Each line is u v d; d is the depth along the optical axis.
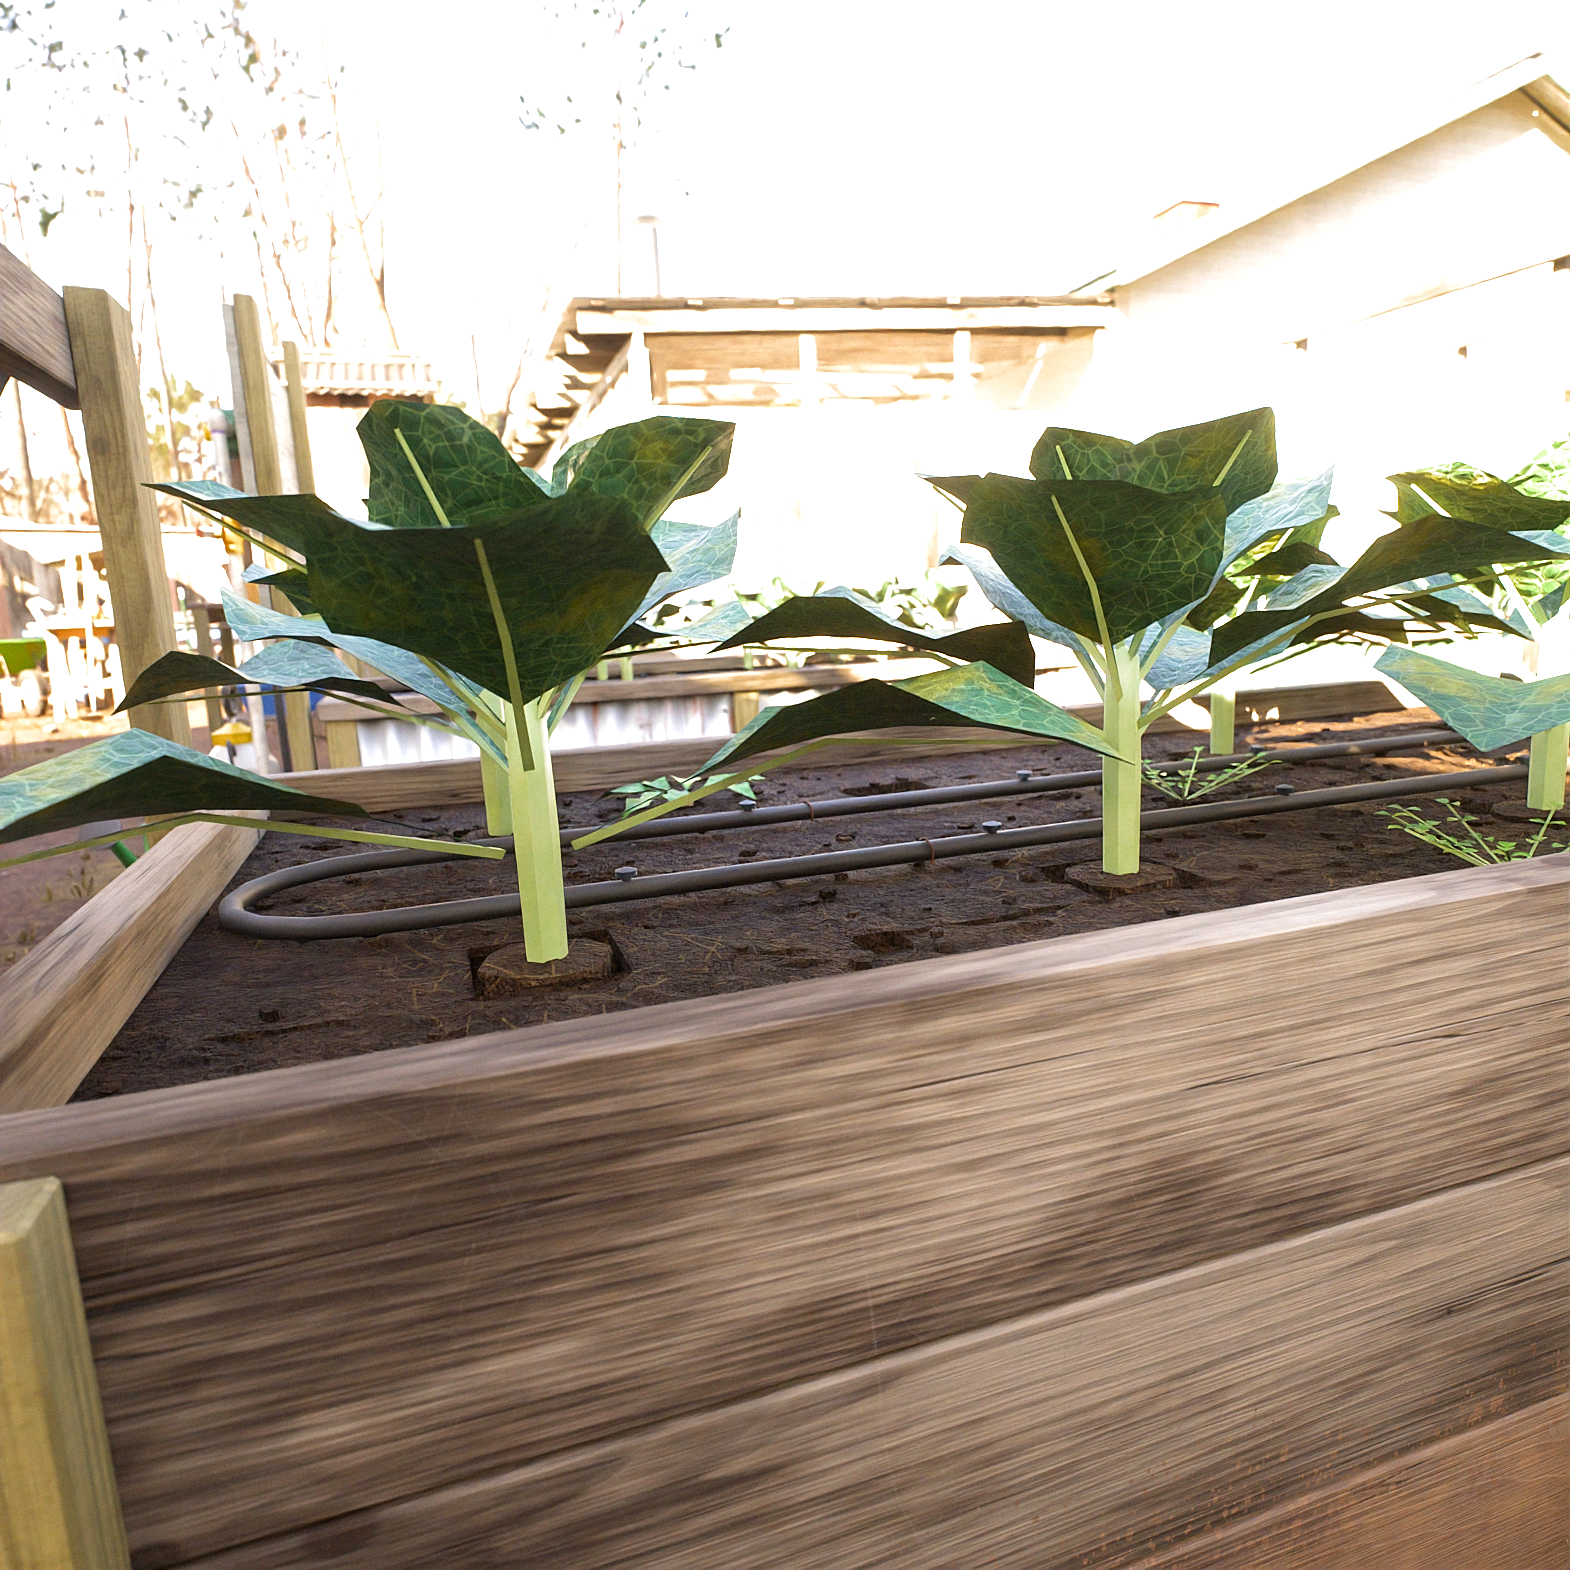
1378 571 0.628
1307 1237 0.542
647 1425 0.437
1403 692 1.670
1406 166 7.933
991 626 0.655
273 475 2.090
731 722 2.510
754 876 0.787
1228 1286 0.526
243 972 0.665
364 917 0.703
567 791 1.260
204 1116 0.362
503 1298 0.402
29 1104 0.445
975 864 0.843
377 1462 0.396
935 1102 0.454
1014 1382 0.490
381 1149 0.379
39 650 8.996
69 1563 0.328
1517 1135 0.582
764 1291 0.440
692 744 1.302
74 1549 0.328
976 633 0.683
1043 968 0.466
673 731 2.463
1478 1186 0.579
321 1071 0.394
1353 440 8.158
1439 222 8.118
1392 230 7.978
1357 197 7.837
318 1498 0.390
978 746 1.434
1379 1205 0.554
